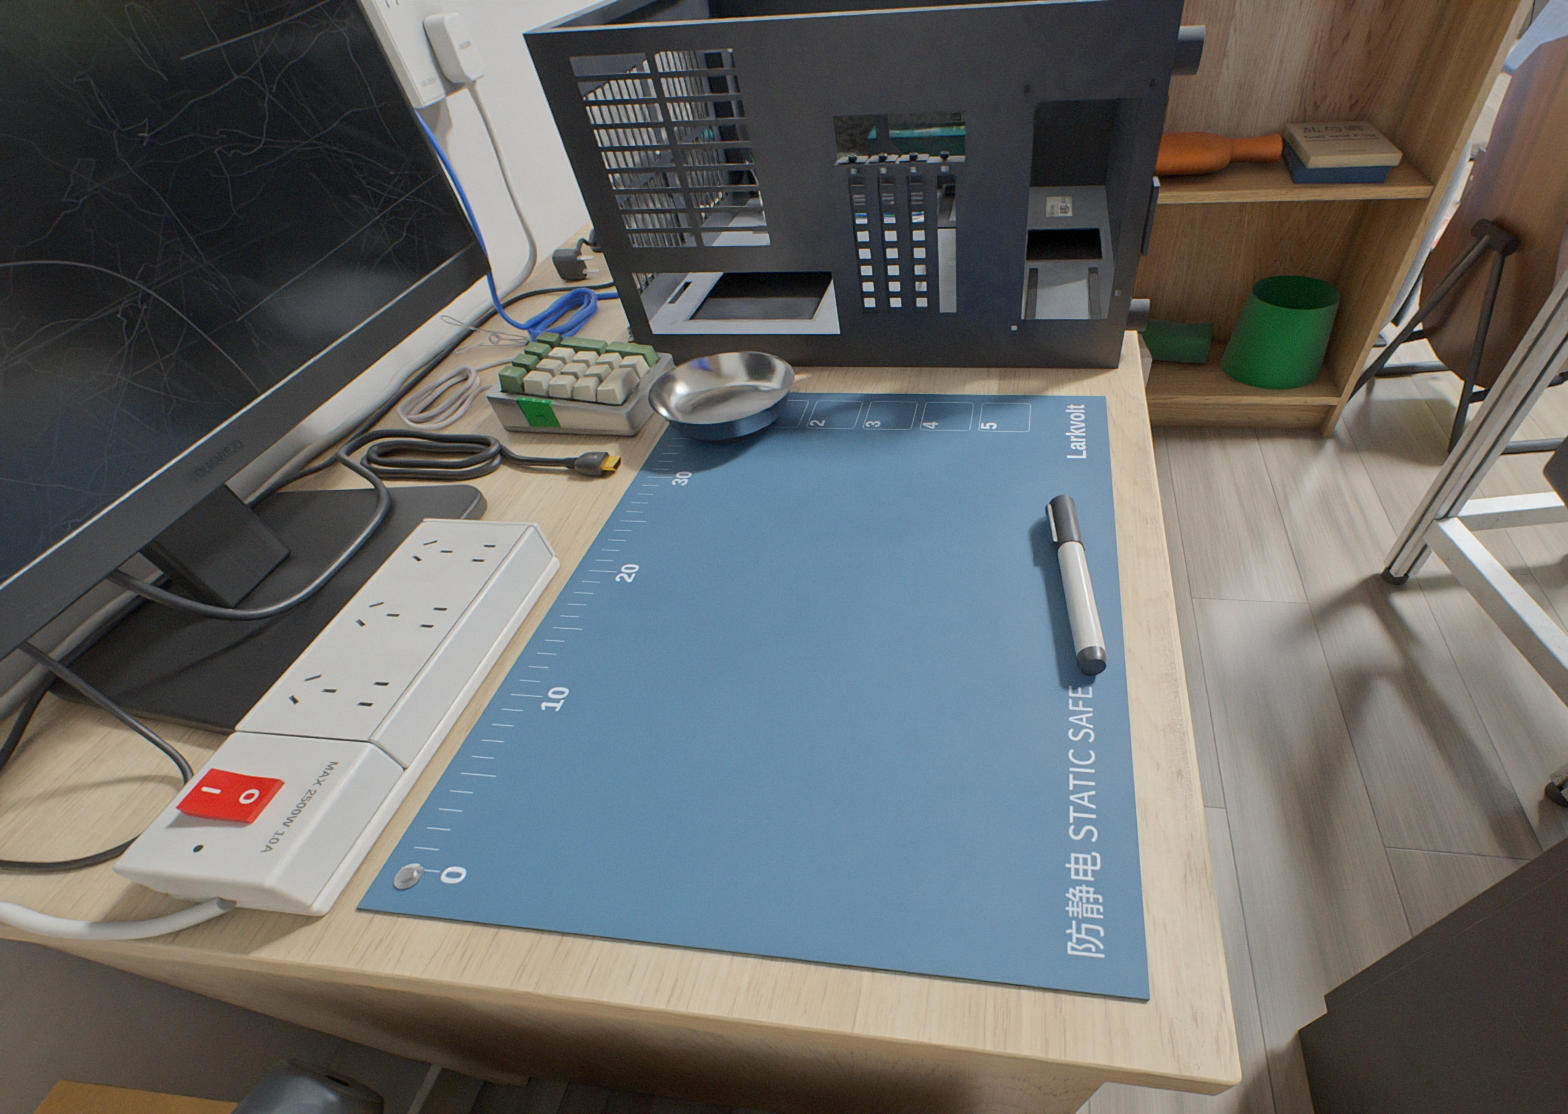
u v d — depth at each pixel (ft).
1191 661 3.550
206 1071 1.633
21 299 0.895
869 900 0.919
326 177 1.267
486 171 2.273
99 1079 1.434
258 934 0.945
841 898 0.923
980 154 1.454
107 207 0.971
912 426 1.642
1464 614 3.645
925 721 1.098
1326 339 4.451
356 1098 1.006
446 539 1.297
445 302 1.540
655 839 0.994
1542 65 3.557
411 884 0.967
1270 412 4.727
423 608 1.179
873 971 0.868
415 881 0.970
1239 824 2.970
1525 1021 1.441
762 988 0.863
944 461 1.544
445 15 1.887
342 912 0.958
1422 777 3.061
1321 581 3.857
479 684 1.201
